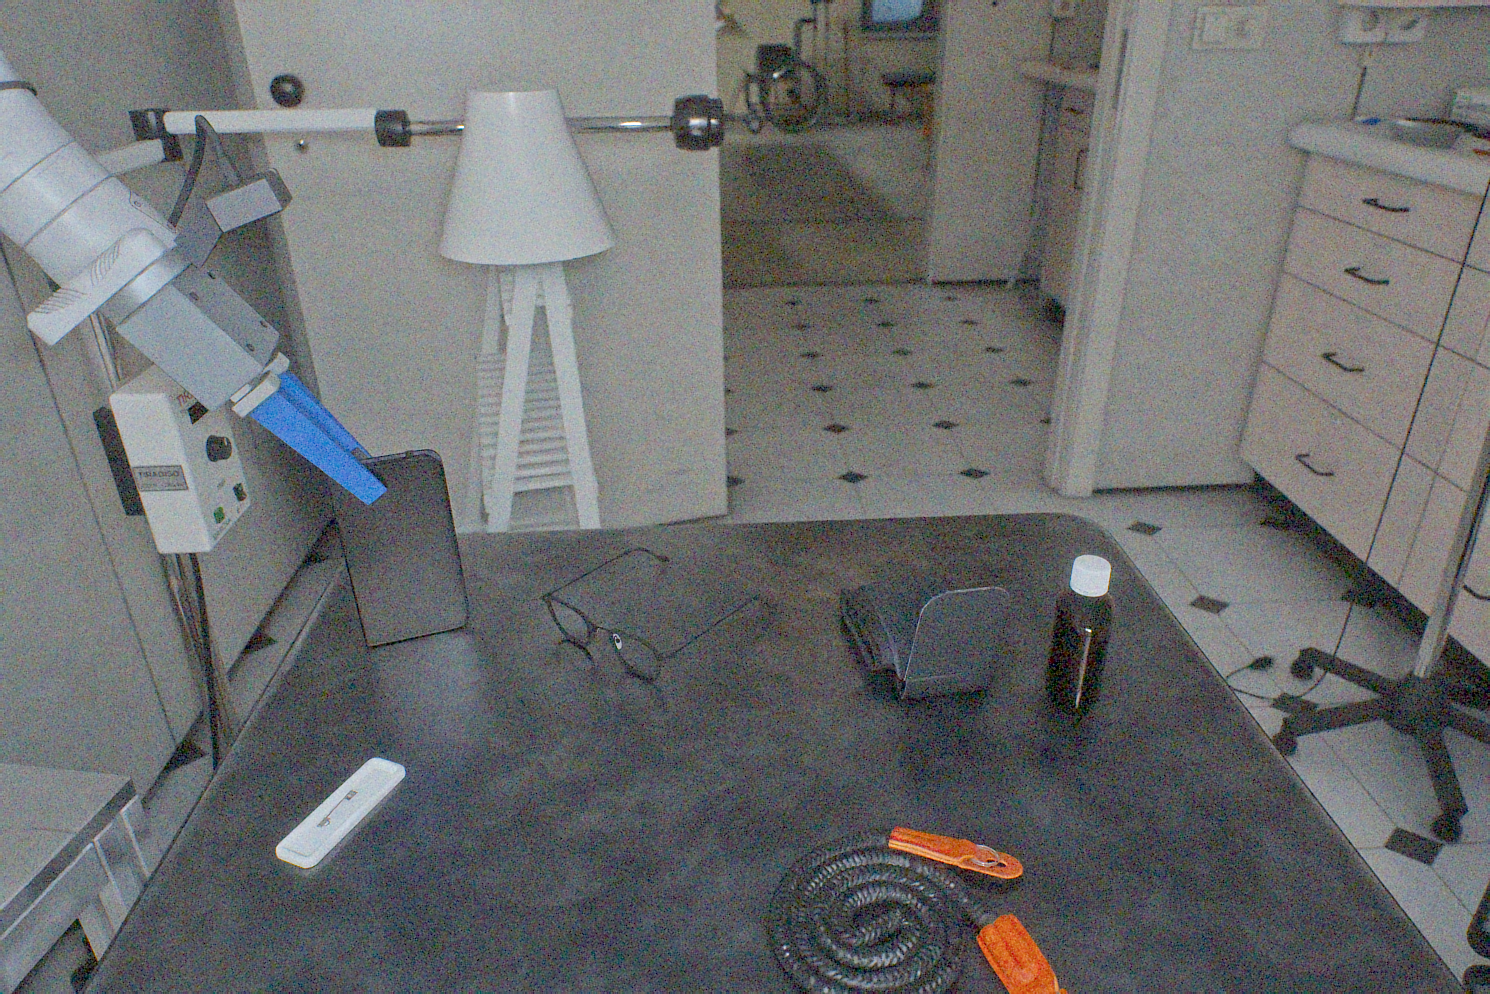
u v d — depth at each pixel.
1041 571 0.884
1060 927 0.549
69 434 1.456
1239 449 2.534
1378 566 2.019
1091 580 0.667
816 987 0.506
